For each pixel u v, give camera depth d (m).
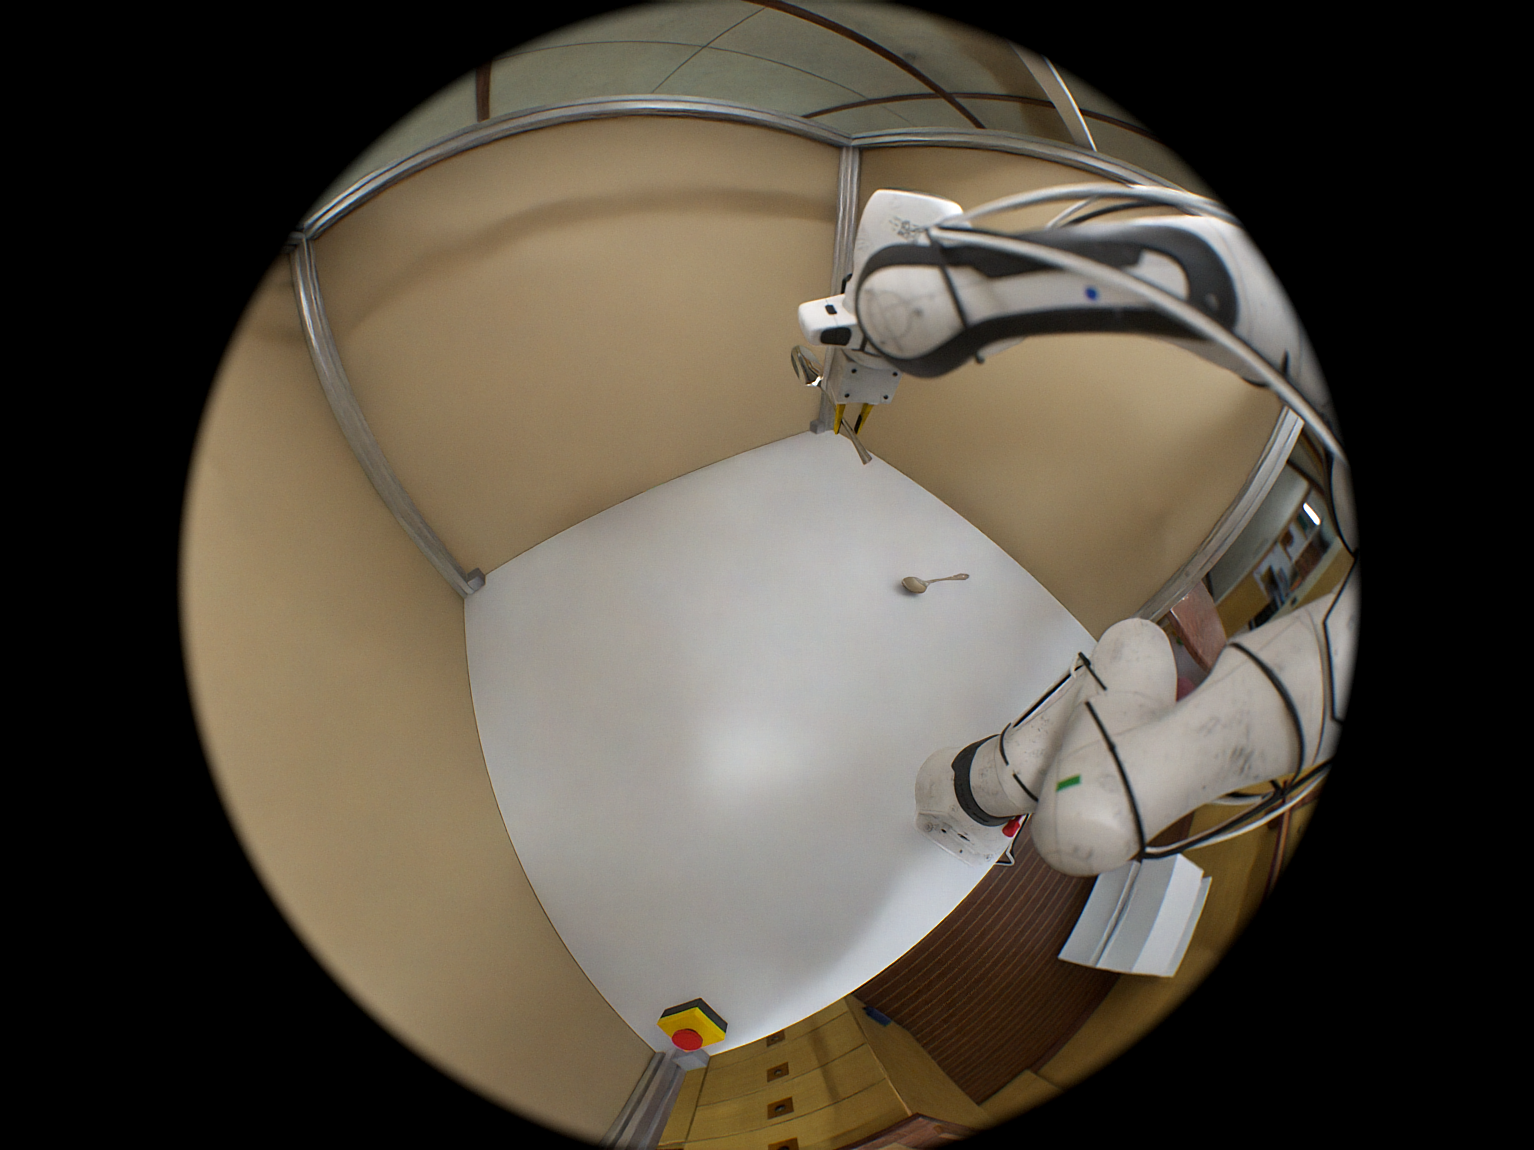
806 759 0.472
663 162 0.275
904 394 0.782
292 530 0.112
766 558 0.718
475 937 0.128
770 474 0.907
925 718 0.506
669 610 0.635
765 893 0.343
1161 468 0.313
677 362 0.663
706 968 0.256
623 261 0.421
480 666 0.532
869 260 0.148
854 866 0.365
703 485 0.875
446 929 0.102
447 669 0.446
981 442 0.670
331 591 0.187
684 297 0.552
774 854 0.381
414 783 0.221
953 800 0.342
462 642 0.549
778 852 0.383
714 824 0.408
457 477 0.497
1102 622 0.551
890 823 0.404
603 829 0.385
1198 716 0.076
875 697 0.533
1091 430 0.422
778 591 0.666
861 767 0.462
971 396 0.627
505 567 0.698
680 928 0.298
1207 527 0.250
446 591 0.557
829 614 0.635
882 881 0.346
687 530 0.769
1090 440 0.434
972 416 0.654
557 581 0.673
